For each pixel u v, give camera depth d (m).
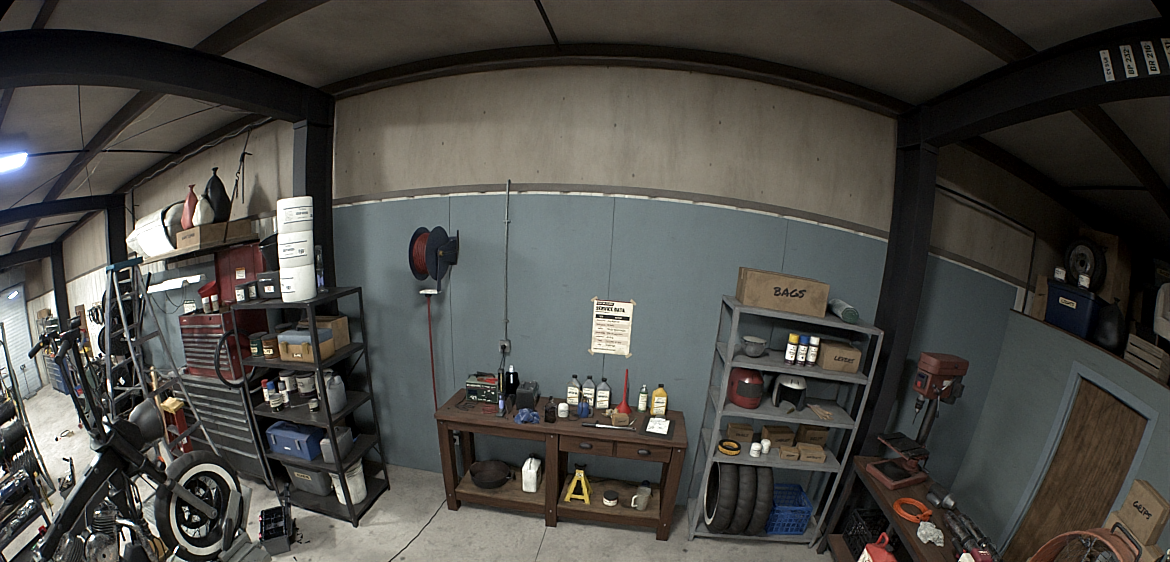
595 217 2.752
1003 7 0.550
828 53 1.753
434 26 1.889
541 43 2.298
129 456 1.134
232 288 3.074
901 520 1.967
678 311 2.939
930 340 2.659
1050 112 0.738
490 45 2.287
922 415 2.915
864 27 1.324
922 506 2.046
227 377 2.794
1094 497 1.358
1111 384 1.238
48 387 4.819
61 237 3.607
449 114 2.631
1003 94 0.990
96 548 0.860
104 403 2.568
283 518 2.765
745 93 2.297
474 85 2.518
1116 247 1.221
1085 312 1.552
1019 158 1.855
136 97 1.321
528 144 2.683
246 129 2.687
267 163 2.891
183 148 2.831
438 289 2.802
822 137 2.318
